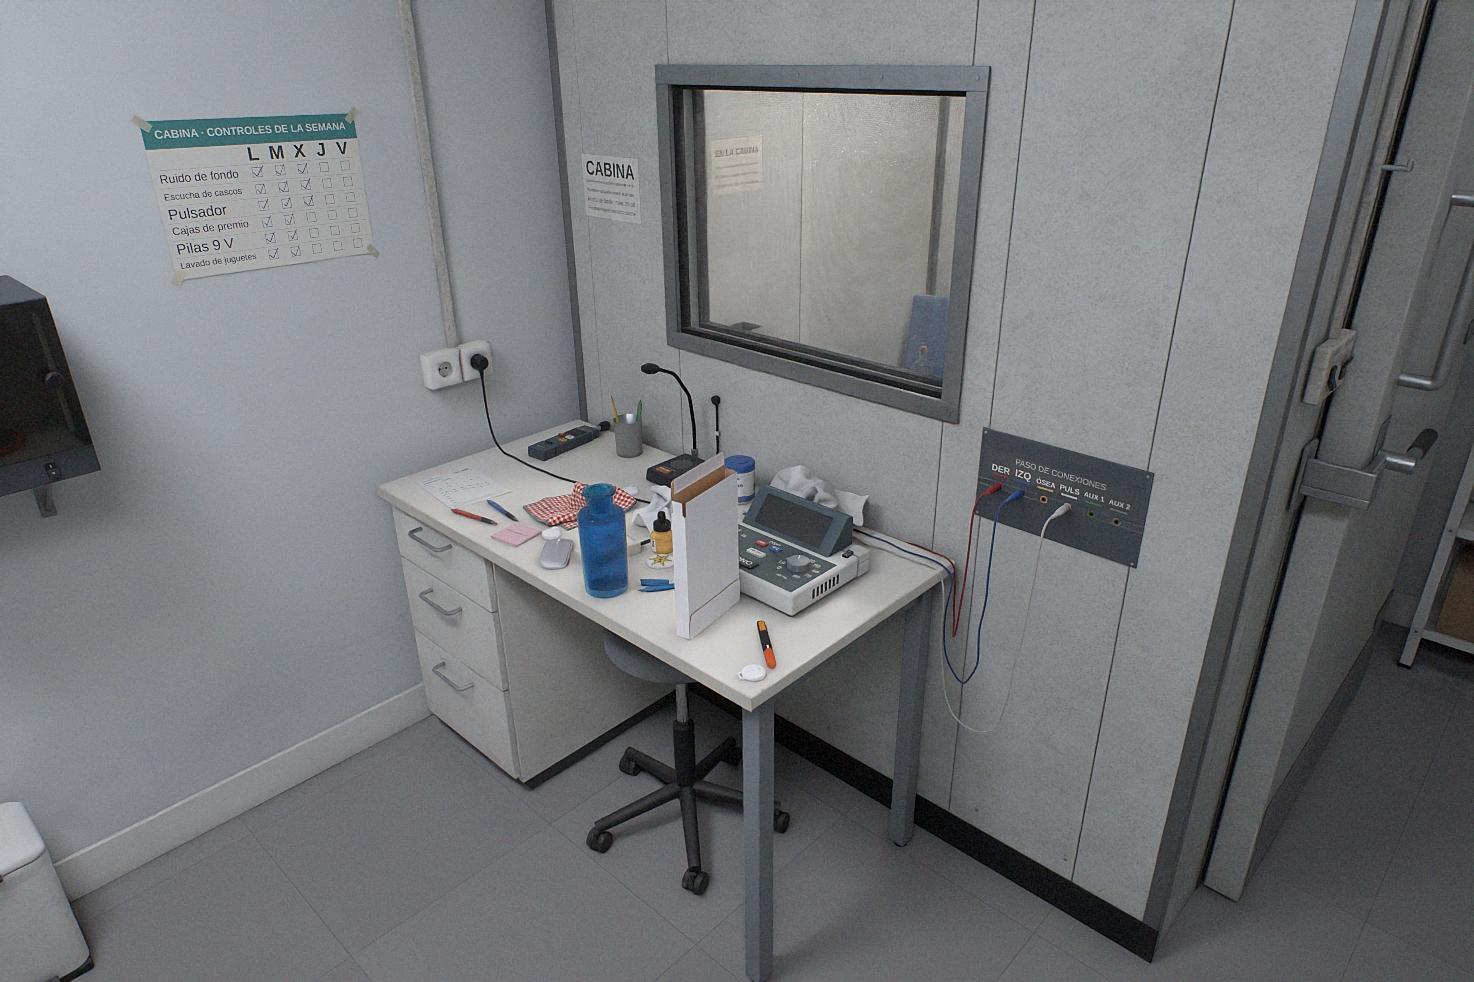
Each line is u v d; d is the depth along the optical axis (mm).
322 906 2073
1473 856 2171
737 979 1901
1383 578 2356
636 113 2174
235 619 2190
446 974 1917
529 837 2249
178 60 1803
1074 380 1646
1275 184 1346
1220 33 1334
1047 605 1829
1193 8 1347
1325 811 2302
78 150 1730
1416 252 1472
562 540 1976
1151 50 1401
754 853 1735
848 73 1753
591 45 2205
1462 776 2407
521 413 2615
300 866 2175
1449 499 2842
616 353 2504
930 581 1873
